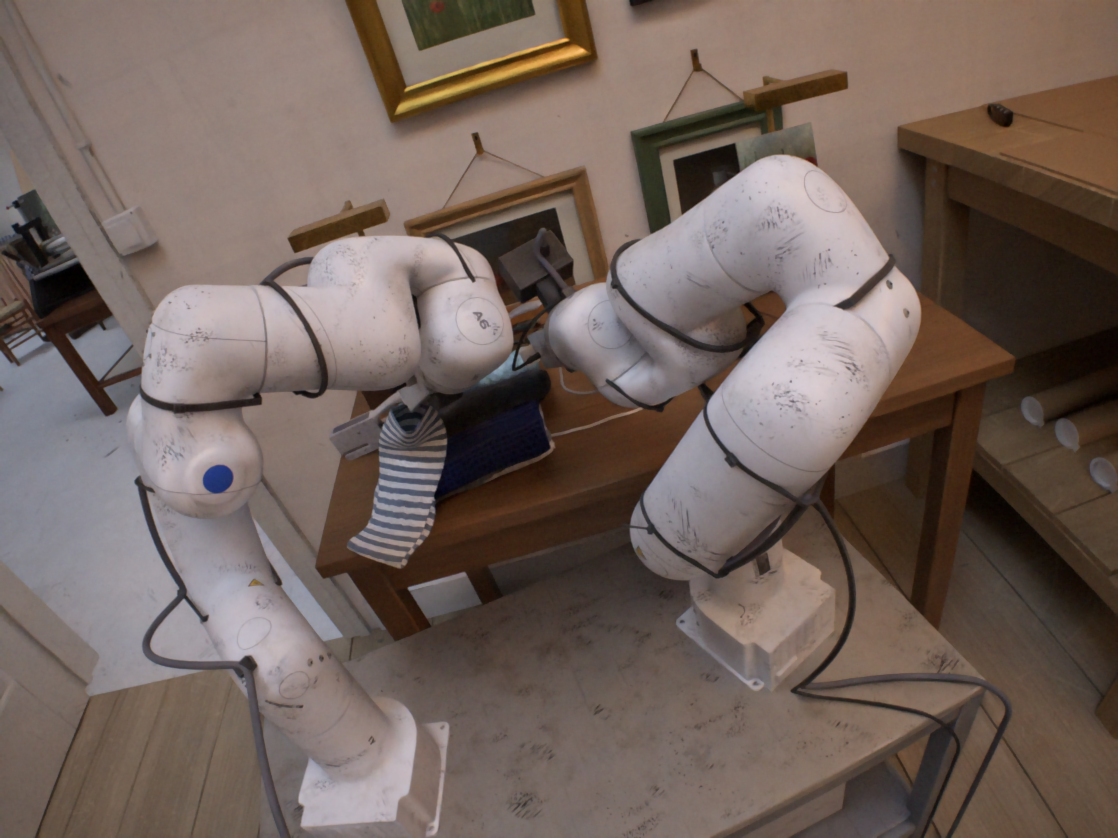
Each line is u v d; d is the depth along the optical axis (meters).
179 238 1.020
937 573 0.983
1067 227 0.801
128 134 0.918
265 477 1.311
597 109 1.002
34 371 4.682
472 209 1.044
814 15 0.954
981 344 0.767
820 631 0.647
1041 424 1.145
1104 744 0.923
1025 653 1.101
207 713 1.508
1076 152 0.787
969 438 0.822
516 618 0.804
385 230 1.065
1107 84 1.002
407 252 0.506
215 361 0.395
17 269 5.703
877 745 0.558
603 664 0.716
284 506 1.354
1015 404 1.229
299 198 1.016
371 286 0.475
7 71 0.818
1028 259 1.258
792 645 0.614
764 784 0.561
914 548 1.371
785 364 0.333
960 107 1.062
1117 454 0.983
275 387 0.441
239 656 0.494
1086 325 1.379
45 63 0.832
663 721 0.641
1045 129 0.894
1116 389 1.133
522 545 0.824
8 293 5.880
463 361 0.535
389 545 0.748
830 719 0.593
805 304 0.375
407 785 0.576
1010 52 1.013
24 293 5.842
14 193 5.412
